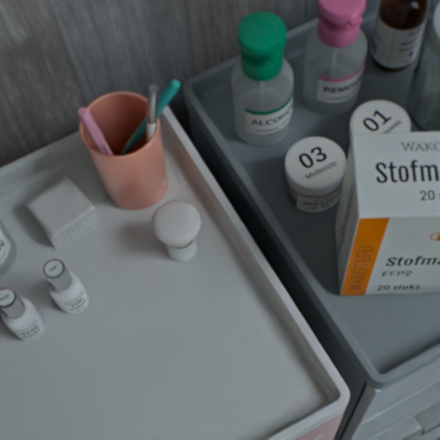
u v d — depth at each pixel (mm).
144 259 717
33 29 705
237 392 670
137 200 716
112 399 672
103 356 686
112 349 688
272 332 687
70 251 723
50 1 687
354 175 571
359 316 689
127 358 684
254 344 684
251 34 638
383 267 638
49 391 677
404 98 767
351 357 668
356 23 649
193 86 758
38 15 694
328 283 702
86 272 715
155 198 727
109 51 778
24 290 711
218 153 746
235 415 663
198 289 705
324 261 709
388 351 677
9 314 643
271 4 840
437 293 694
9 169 728
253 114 705
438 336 680
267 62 661
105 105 675
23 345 693
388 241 592
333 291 699
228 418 662
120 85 830
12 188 748
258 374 674
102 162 656
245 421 660
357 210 560
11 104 772
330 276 704
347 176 613
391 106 711
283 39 638
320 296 670
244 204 769
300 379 671
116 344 689
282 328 688
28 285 713
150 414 666
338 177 687
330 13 646
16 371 684
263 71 662
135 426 663
